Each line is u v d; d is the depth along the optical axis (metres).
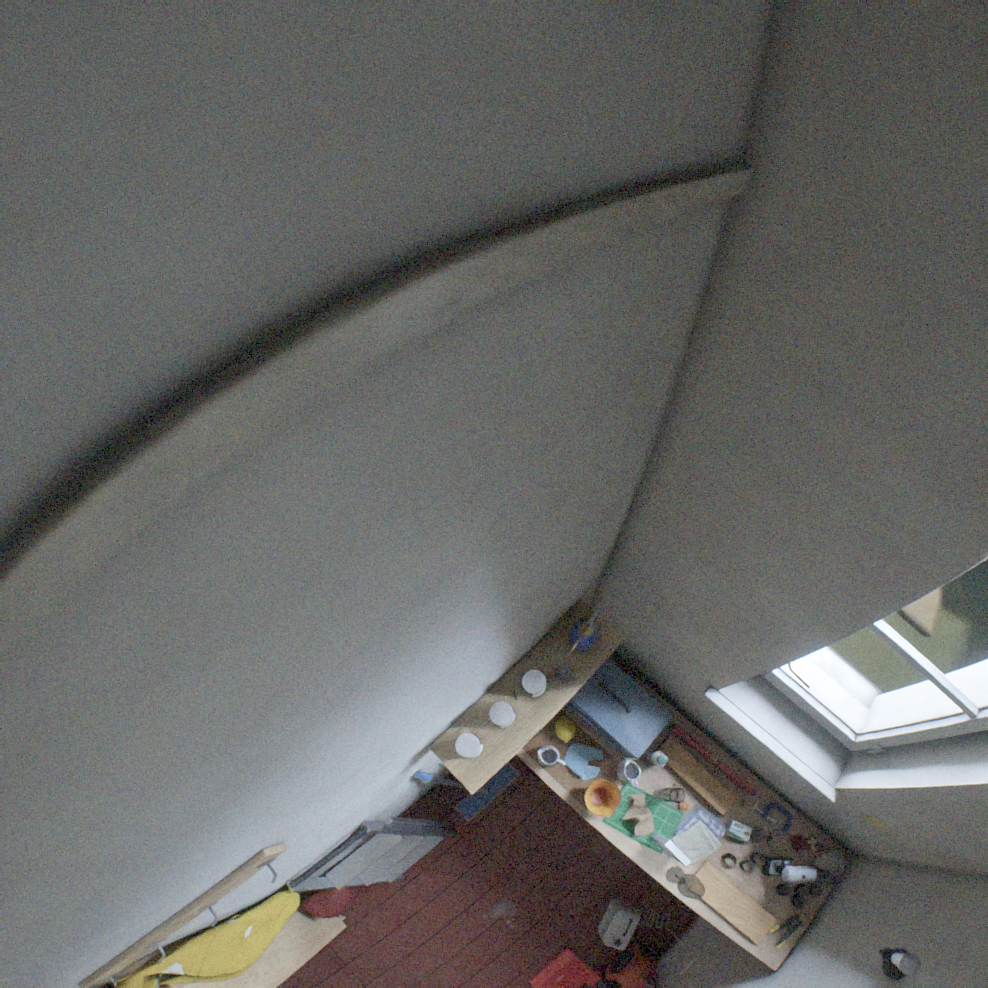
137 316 0.113
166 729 0.243
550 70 0.156
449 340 0.243
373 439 0.248
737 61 0.231
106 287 0.099
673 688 1.428
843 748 1.004
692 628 1.071
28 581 0.109
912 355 0.332
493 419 0.330
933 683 0.618
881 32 0.162
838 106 0.235
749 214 0.384
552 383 0.361
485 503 0.408
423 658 0.556
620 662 1.621
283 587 0.263
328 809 0.748
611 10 0.144
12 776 0.141
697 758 1.378
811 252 0.358
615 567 1.199
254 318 0.150
